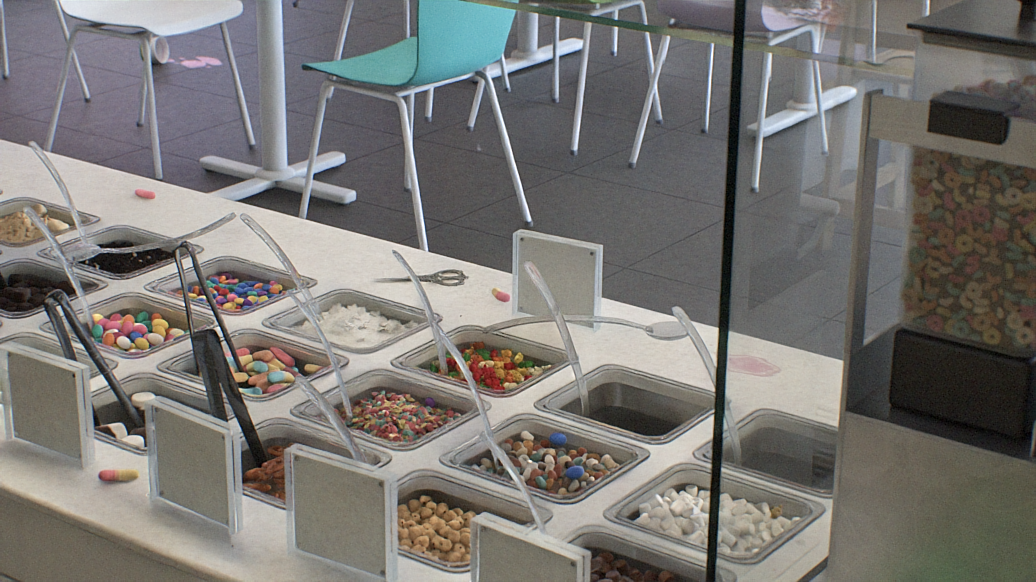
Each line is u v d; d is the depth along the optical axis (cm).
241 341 231.5
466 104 657.4
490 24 508.8
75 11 578.1
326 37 747.3
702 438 205.1
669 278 499.7
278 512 188.3
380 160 595.2
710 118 643.8
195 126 628.8
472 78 681.2
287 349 229.2
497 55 519.9
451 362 226.7
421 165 590.7
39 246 260.0
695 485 198.4
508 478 198.0
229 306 243.4
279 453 204.2
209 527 185.2
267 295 246.6
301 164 576.9
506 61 697.8
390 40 743.6
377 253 258.7
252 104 654.7
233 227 268.2
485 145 611.6
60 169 292.7
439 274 250.3
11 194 281.1
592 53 727.1
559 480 198.8
